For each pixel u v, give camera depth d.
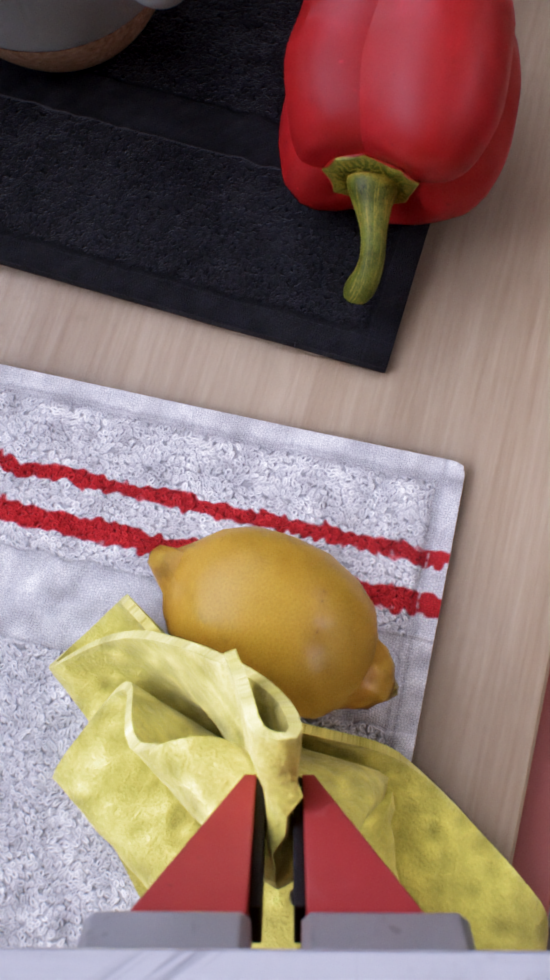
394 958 0.095
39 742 0.237
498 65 0.210
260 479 0.254
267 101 0.288
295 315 0.267
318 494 0.253
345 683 0.203
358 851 0.136
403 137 0.210
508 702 0.241
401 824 0.226
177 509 0.252
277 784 0.145
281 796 0.146
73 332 0.272
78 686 0.221
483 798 0.234
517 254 0.276
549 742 0.256
